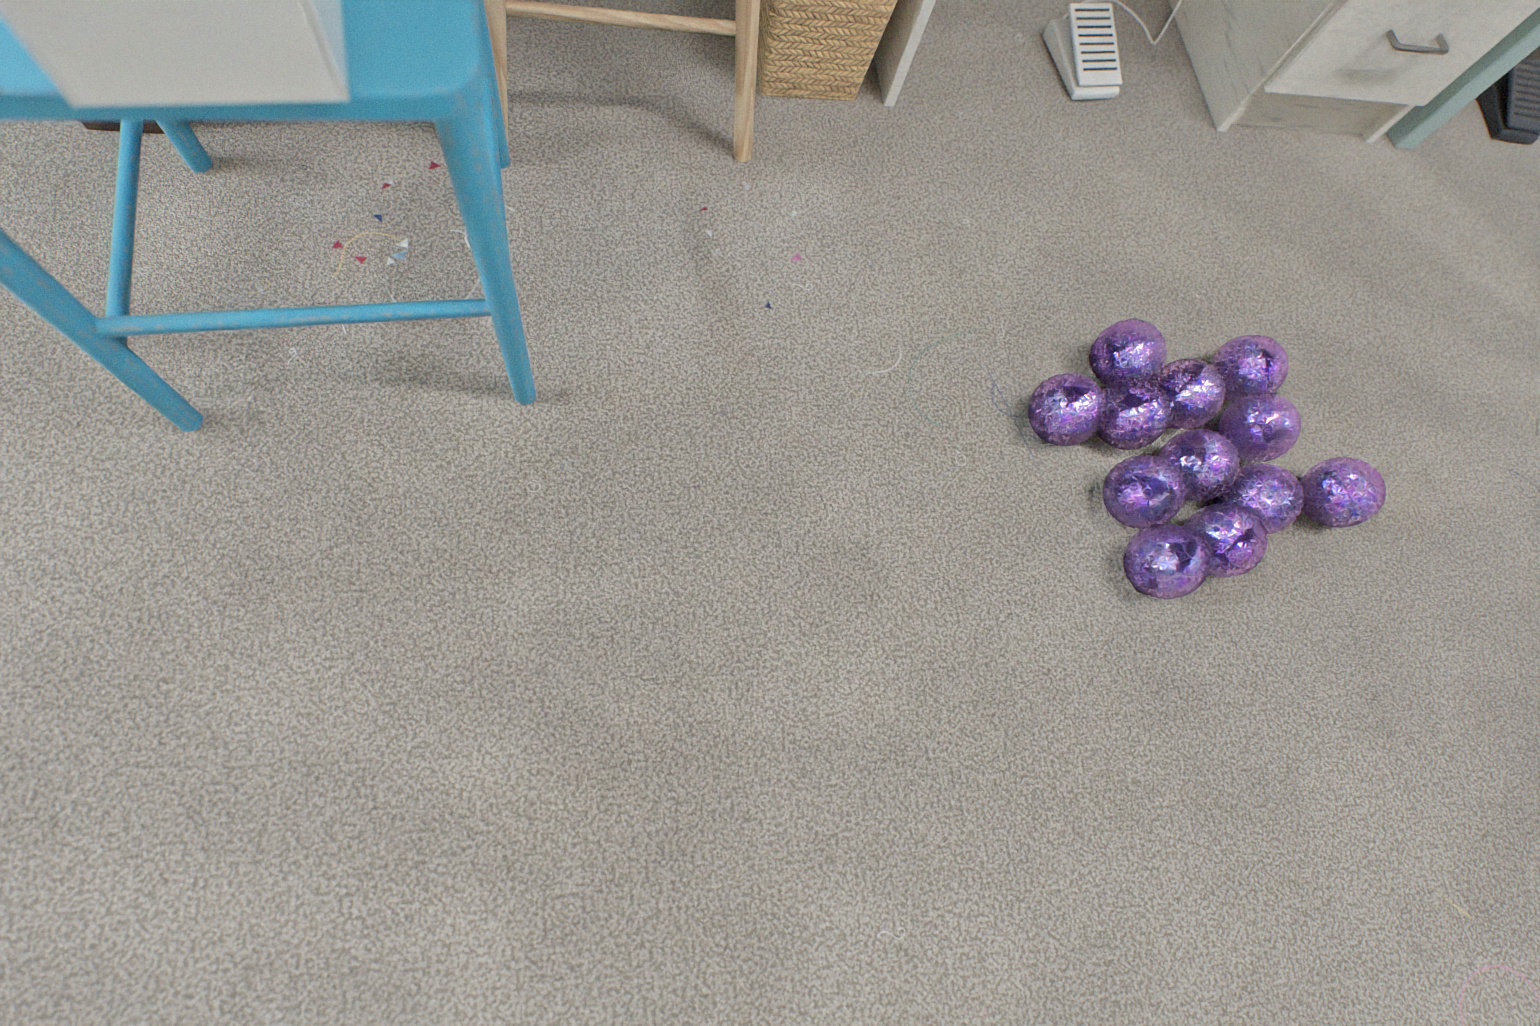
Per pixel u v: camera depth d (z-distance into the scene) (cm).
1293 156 134.5
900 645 91.8
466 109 53.3
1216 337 117.2
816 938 79.6
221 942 70.7
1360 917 90.6
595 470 92.4
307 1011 70.1
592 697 83.6
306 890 73.1
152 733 75.2
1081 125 127.6
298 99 47.9
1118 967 83.9
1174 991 84.1
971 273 112.9
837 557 94.1
